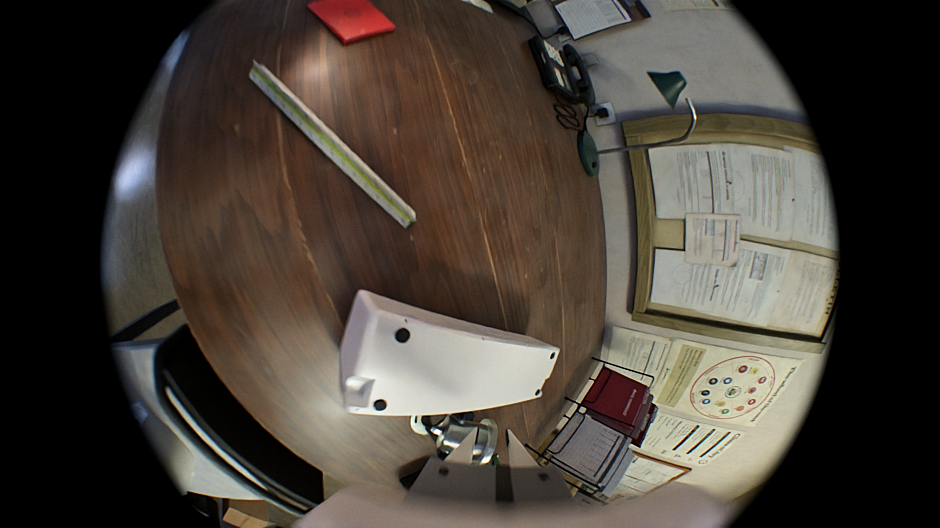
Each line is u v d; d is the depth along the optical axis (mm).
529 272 430
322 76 152
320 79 152
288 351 174
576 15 345
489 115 325
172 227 61
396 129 232
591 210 635
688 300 530
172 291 256
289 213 170
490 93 321
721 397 372
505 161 359
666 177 477
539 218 436
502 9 361
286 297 175
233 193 120
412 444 288
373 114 209
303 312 188
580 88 457
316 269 196
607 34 341
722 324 403
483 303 357
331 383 208
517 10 380
